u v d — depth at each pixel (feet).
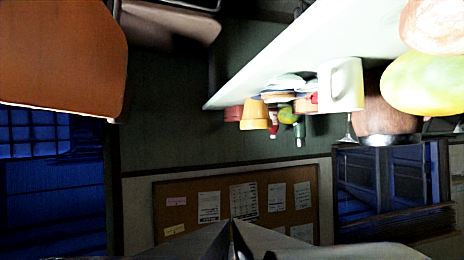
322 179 5.130
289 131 4.815
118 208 3.663
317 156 5.057
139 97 3.784
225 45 4.309
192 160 4.098
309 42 0.919
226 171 4.325
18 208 28.882
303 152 4.944
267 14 4.578
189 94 4.075
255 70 1.373
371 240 5.407
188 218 4.037
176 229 3.961
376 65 1.342
